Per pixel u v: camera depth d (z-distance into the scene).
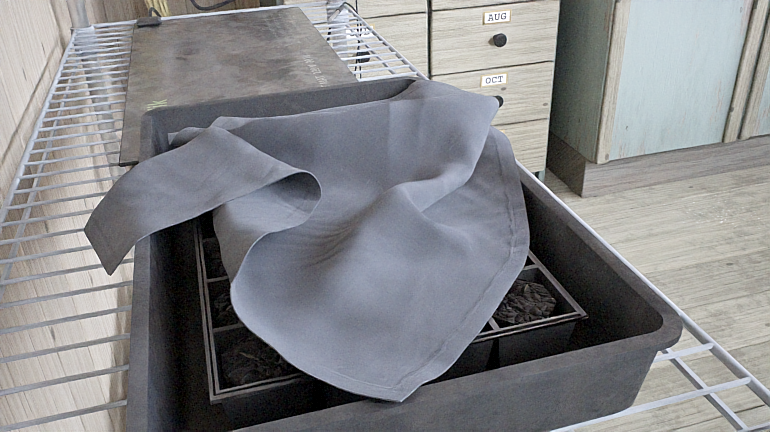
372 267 0.356
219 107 0.573
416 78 0.608
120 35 1.701
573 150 1.787
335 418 0.265
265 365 0.309
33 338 0.647
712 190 1.804
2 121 0.668
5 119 0.680
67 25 1.120
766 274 1.473
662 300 0.321
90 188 1.070
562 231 0.388
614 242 1.603
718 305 1.387
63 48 1.048
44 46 0.916
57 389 0.698
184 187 0.429
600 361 0.290
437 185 0.412
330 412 0.268
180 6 1.708
